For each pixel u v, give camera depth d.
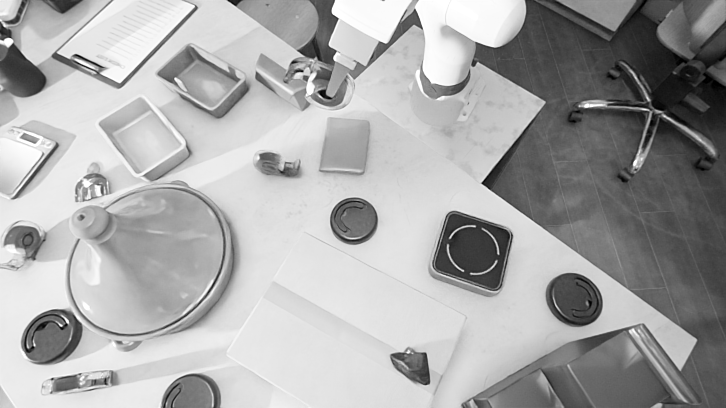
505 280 0.805
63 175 0.906
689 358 1.488
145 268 0.674
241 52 1.051
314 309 0.644
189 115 0.971
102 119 0.906
